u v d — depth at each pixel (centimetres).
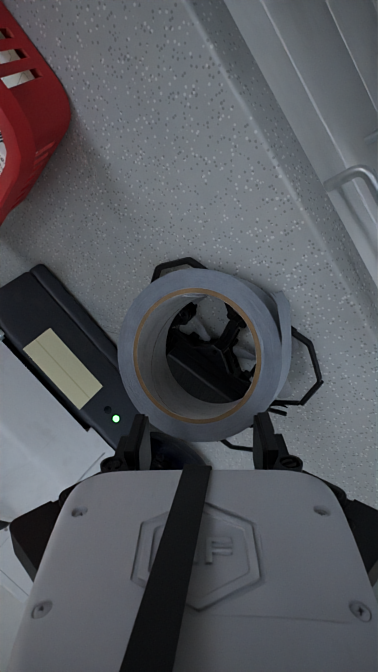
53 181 33.5
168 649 8.5
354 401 30.3
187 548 11.4
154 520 13.3
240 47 23.0
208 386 30.4
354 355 27.8
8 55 27.7
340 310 26.3
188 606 10.3
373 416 30.1
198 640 9.4
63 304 40.5
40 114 24.9
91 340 41.4
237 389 30.4
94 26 23.8
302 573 11.2
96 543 12.4
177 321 31.6
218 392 30.1
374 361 27.2
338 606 10.3
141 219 30.8
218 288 24.7
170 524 12.4
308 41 38.8
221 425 25.2
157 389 28.0
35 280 39.5
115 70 24.7
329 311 26.8
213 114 23.1
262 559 11.7
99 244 35.1
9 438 34.5
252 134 22.6
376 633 9.8
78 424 37.7
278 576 11.1
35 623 10.2
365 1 54.2
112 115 26.7
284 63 34.4
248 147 23.2
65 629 10.0
